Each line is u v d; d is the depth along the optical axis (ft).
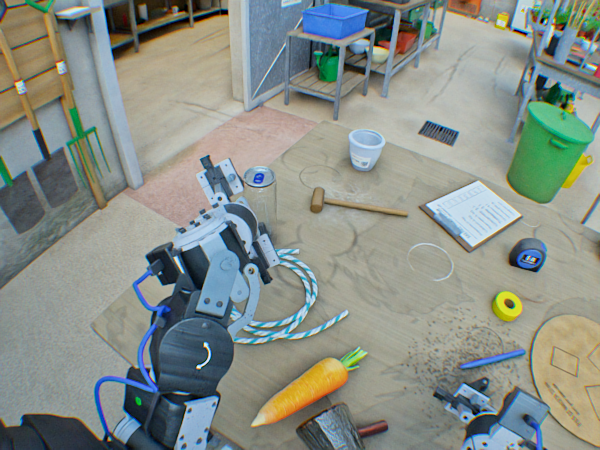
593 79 6.708
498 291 2.109
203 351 0.955
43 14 3.778
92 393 4.051
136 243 5.960
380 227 2.482
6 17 3.522
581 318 1.922
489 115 10.199
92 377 4.211
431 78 11.961
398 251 2.330
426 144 8.610
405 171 2.968
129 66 12.036
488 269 2.238
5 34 3.596
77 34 4.614
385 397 1.643
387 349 1.833
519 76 13.595
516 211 2.646
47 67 4.321
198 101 9.792
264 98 9.652
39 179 4.806
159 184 7.108
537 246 2.093
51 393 3.950
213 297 0.962
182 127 8.736
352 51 10.974
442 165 3.067
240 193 2.680
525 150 6.845
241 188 1.441
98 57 4.981
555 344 1.800
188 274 1.068
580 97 12.745
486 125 9.674
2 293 4.970
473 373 1.721
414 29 12.622
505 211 2.638
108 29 13.736
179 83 10.733
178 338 0.923
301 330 1.903
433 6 11.630
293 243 2.347
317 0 8.927
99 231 6.116
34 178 5.017
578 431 1.422
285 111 9.448
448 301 2.056
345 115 9.430
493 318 1.967
